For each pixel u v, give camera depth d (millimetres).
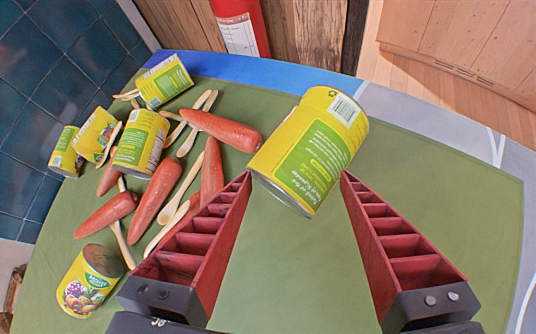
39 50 472
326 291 246
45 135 605
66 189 398
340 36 605
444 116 305
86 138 344
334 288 245
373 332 214
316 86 189
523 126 1041
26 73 461
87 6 558
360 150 309
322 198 176
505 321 168
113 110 464
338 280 248
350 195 144
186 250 112
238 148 319
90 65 686
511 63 904
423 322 55
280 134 178
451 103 1232
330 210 284
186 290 74
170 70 364
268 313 247
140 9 779
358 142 183
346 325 224
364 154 306
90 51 660
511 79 989
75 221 357
